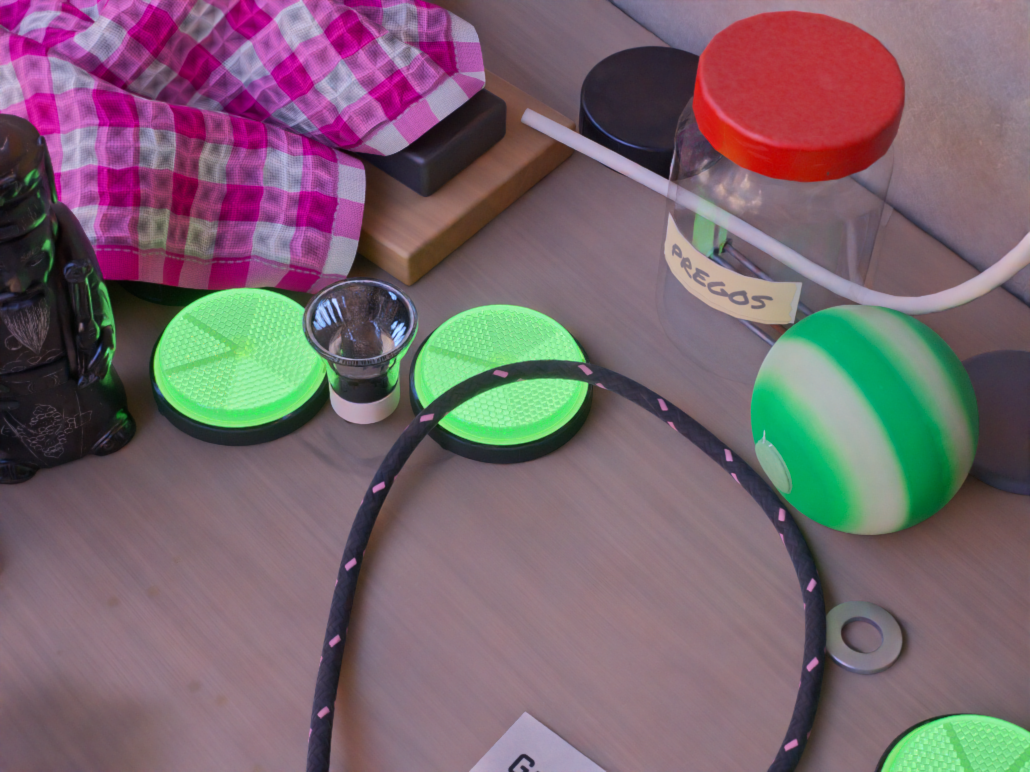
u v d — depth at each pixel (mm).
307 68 607
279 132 613
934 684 532
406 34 631
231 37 611
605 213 650
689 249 568
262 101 623
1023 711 527
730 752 517
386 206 627
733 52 546
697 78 540
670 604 548
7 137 493
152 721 519
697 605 548
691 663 535
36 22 603
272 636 538
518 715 523
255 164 605
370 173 637
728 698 528
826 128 526
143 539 558
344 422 588
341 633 532
